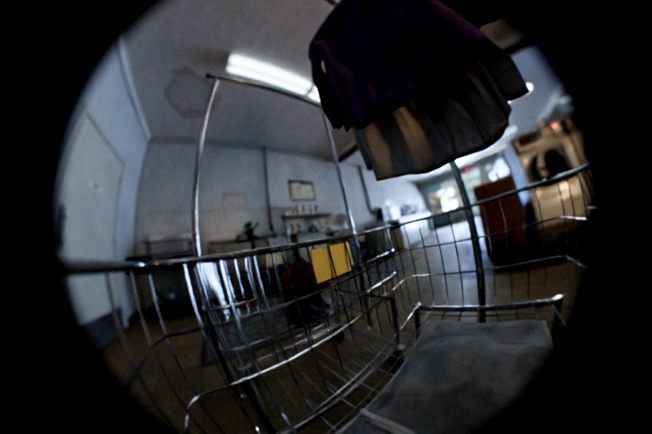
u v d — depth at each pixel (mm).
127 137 1072
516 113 2306
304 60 1516
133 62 625
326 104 412
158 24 467
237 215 2513
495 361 85
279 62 1471
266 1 718
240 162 2758
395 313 574
